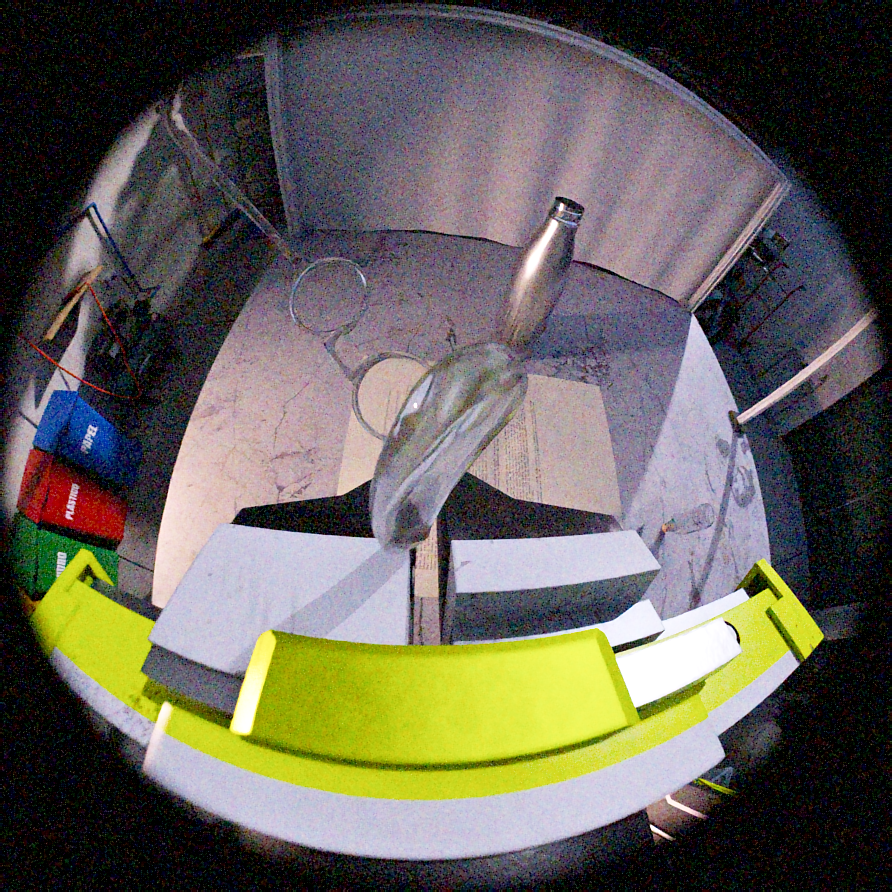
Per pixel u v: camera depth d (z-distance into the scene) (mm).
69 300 517
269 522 53
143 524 981
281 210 2139
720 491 473
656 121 288
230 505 359
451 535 55
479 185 544
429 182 544
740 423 546
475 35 194
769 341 1916
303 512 57
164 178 838
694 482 471
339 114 352
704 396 576
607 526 58
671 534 423
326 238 623
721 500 465
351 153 449
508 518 60
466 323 539
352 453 414
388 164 489
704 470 487
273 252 1820
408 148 456
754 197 327
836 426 1163
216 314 1522
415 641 327
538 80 277
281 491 379
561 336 562
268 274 551
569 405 494
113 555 836
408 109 365
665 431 507
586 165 448
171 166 831
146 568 906
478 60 250
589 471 449
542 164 467
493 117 379
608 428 487
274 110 293
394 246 625
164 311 1361
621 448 475
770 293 1761
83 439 678
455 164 492
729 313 1488
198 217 1342
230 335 473
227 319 1511
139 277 1031
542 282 348
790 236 1224
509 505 67
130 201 686
